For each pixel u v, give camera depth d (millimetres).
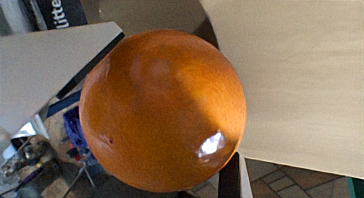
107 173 2180
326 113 109
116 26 76
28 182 2411
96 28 67
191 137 71
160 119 69
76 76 54
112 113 72
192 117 70
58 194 3328
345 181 1025
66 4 326
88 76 86
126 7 136
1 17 246
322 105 108
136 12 134
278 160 136
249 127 134
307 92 109
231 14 109
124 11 138
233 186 94
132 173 77
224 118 76
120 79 73
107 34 70
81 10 326
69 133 1286
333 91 103
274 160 137
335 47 94
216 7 110
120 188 1821
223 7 109
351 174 117
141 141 70
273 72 112
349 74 96
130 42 82
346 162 116
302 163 128
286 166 1144
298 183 1157
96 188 2069
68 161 2520
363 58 91
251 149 141
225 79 79
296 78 108
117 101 71
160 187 82
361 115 102
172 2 120
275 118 123
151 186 82
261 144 136
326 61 98
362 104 99
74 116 1200
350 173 117
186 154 72
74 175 2636
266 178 1246
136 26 139
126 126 70
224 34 115
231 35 114
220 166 86
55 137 2379
